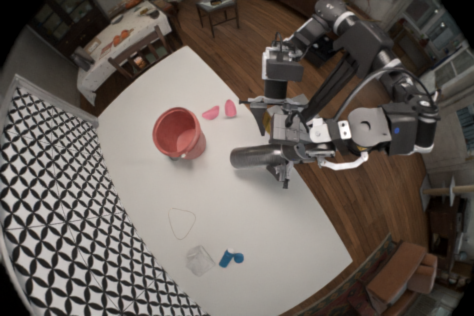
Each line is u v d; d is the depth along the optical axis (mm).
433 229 1021
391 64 205
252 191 659
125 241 516
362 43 236
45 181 239
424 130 121
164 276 573
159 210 651
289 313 1177
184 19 1706
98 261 315
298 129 219
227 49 1572
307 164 1389
